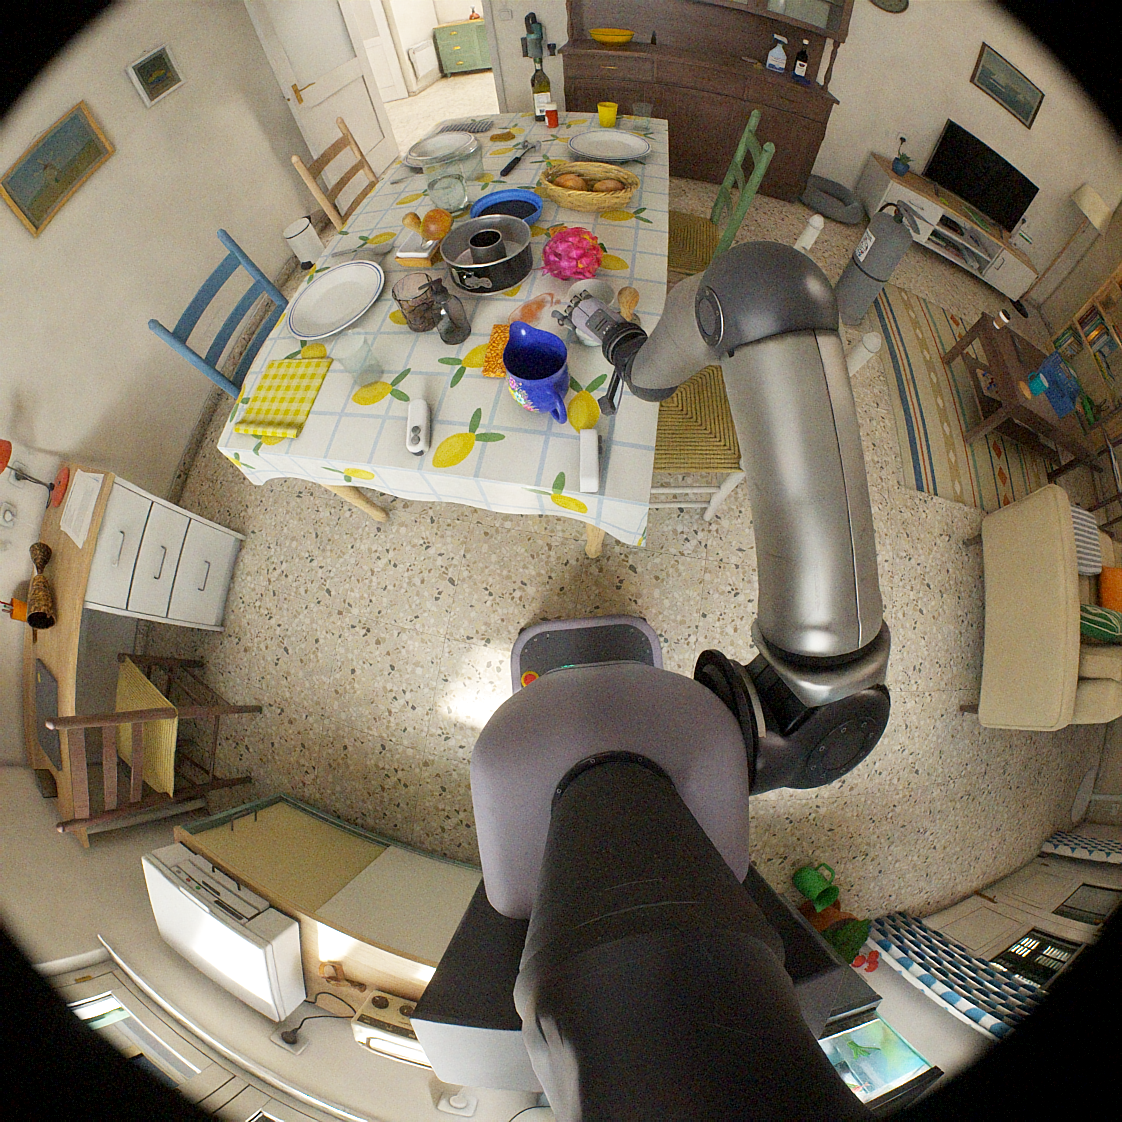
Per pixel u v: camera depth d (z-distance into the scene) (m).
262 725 1.274
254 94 1.011
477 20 2.308
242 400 0.774
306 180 0.940
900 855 0.949
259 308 1.837
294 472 0.815
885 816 1.024
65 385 0.806
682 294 0.269
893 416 1.481
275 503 1.532
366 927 0.611
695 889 0.072
